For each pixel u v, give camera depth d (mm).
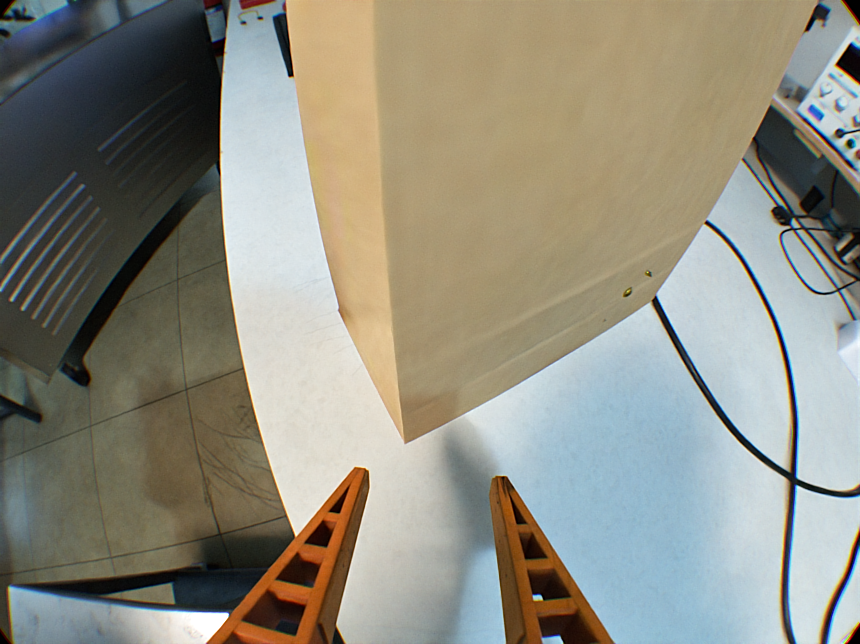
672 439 208
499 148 66
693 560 165
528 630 57
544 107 62
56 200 618
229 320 1086
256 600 59
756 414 219
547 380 225
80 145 625
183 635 213
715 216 338
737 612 140
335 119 103
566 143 73
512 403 217
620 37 52
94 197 752
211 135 1137
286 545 788
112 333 1019
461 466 197
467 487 191
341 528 89
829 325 280
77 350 967
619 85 64
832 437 206
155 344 1019
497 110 58
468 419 210
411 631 148
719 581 155
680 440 208
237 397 970
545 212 92
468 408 205
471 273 97
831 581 135
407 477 192
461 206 75
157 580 471
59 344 763
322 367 219
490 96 55
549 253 110
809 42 306
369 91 91
